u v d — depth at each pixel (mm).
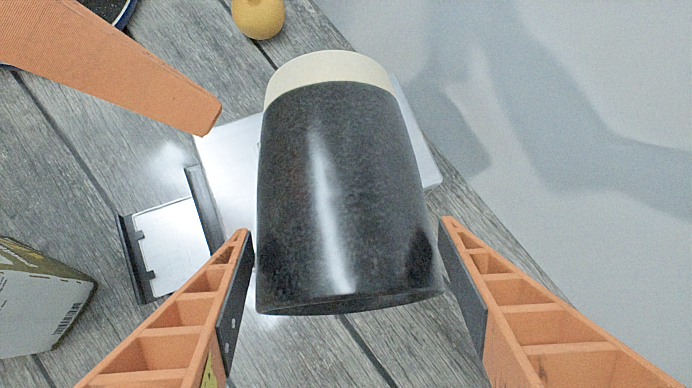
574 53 301
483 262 147
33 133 500
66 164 494
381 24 478
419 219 169
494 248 512
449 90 447
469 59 393
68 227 476
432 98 483
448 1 371
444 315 487
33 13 119
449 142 509
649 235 345
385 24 471
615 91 293
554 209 423
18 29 118
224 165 370
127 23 547
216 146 374
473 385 470
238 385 450
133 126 513
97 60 132
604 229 383
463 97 435
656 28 248
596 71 295
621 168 327
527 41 328
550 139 370
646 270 371
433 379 468
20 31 119
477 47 375
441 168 533
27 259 378
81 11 138
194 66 540
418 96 505
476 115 435
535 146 391
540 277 508
